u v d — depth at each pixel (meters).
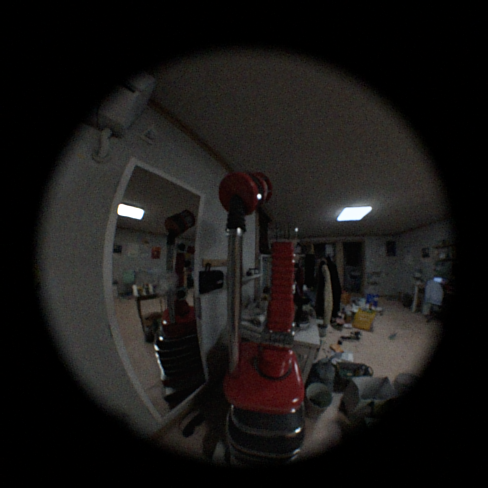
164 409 0.192
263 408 0.168
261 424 0.145
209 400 0.465
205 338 0.646
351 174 0.692
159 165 0.379
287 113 0.351
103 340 0.175
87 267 0.176
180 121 0.368
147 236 0.309
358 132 0.307
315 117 0.331
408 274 1.354
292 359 0.345
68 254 0.120
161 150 0.363
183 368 0.358
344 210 1.342
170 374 0.293
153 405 0.168
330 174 0.789
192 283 0.485
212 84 0.198
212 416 0.341
